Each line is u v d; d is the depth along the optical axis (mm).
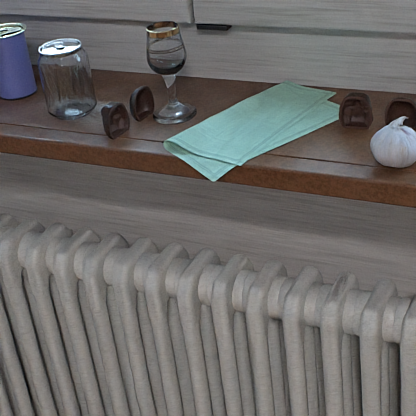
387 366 1162
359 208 1246
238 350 1262
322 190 940
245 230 1360
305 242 1320
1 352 1458
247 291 1181
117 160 1049
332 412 1182
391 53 1067
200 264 1221
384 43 1064
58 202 1515
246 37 1145
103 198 1462
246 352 1268
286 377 1304
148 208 1428
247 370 1283
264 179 966
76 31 1263
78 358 1371
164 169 1023
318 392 1289
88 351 1373
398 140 899
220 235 1388
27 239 1348
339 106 1068
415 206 899
